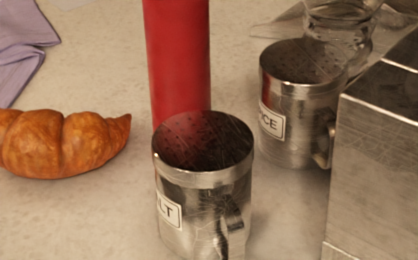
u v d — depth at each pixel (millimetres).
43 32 809
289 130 603
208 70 617
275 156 626
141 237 568
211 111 547
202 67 606
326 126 604
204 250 538
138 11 855
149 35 589
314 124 598
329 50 612
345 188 455
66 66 763
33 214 590
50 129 599
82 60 772
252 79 739
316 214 585
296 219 581
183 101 615
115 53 782
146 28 590
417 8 818
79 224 580
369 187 442
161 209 537
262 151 640
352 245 476
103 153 612
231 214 496
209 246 536
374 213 449
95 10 858
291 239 564
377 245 461
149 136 668
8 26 804
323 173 624
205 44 597
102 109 702
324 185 612
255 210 589
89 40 804
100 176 625
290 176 621
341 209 466
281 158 624
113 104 708
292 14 841
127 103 709
